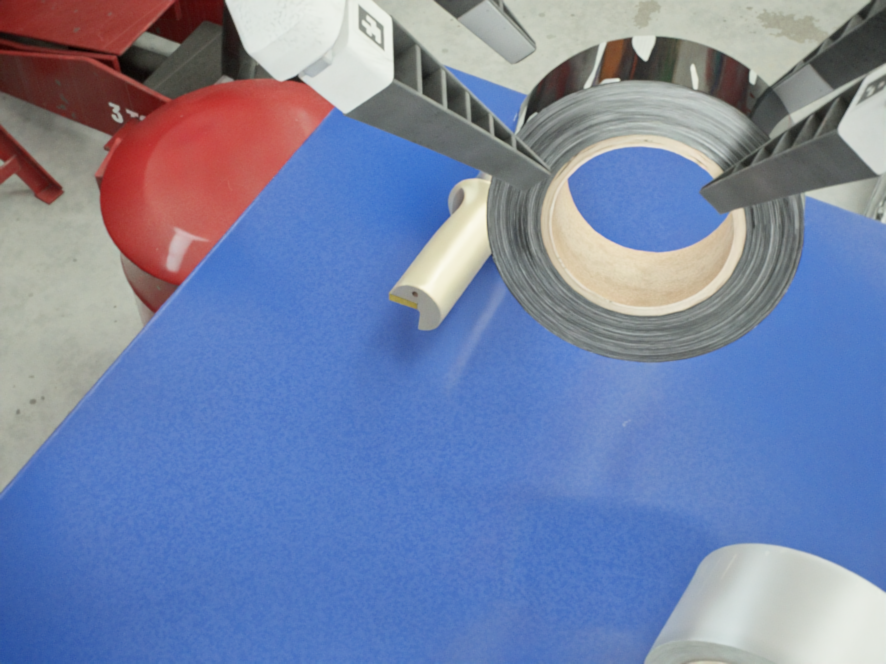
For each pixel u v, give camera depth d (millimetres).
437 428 832
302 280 897
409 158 952
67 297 2153
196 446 832
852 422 822
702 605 656
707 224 909
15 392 2059
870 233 900
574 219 741
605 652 750
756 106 671
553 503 801
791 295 875
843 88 2329
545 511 798
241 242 917
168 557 792
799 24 2417
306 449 827
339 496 809
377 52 559
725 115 659
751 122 658
